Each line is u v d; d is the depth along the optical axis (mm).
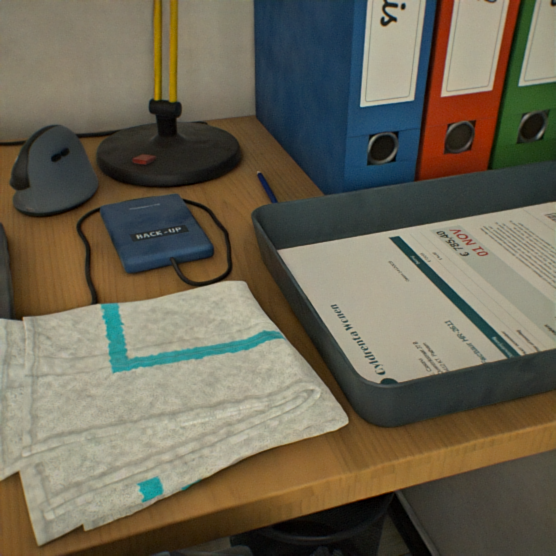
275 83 803
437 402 424
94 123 869
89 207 688
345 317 517
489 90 656
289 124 780
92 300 542
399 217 636
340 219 618
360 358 476
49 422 417
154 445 405
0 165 771
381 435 428
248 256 609
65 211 673
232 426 417
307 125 726
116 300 552
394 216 634
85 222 662
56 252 615
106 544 368
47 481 387
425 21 601
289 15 723
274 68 798
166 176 717
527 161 713
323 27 644
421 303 532
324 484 400
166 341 482
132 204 661
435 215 648
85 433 409
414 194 633
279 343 467
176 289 565
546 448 449
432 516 1170
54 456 400
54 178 657
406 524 1120
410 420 428
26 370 445
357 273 569
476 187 651
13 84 819
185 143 771
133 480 385
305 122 730
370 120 632
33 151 637
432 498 1157
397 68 614
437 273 568
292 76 745
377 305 530
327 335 440
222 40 867
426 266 578
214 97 900
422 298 538
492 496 973
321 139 694
